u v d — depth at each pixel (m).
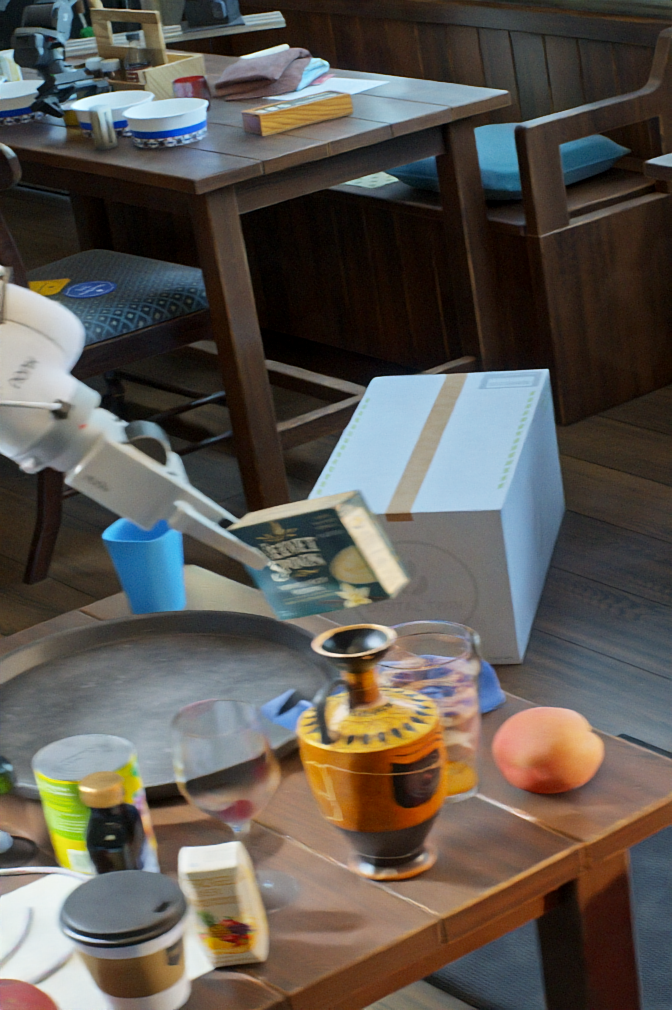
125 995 1.573
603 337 4.468
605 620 3.661
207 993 1.614
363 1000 1.752
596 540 3.955
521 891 1.719
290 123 4.108
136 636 2.179
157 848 1.816
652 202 4.445
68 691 2.088
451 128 4.217
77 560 4.147
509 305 4.480
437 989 2.762
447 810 1.818
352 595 1.680
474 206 4.305
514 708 1.965
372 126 4.058
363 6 5.139
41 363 1.624
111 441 1.627
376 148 4.149
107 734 2.000
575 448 4.363
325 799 1.692
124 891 1.582
